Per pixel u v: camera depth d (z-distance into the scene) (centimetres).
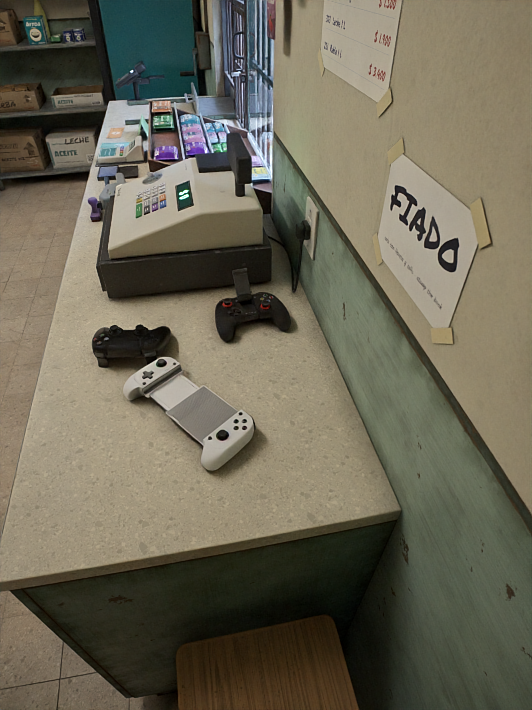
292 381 88.6
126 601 71.8
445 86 44.4
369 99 61.9
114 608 72.8
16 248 307.1
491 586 47.3
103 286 106.2
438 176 48.0
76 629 76.1
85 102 355.4
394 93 54.8
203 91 335.0
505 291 40.0
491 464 45.1
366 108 63.3
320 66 78.9
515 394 40.4
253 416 82.1
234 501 69.5
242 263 107.9
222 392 86.3
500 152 38.2
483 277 42.8
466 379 47.8
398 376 64.4
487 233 41.1
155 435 78.7
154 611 76.9
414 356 58.8
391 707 84.1
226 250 105.2
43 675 126.3
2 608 139.5
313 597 87.7
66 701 121.8
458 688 56.8
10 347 231.7
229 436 74.3
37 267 288.9
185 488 71.1
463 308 46.8
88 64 368.5
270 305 101.0
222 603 80.3
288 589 81.9
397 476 69.1
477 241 42.8
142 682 107.0
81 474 72.7
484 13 37.3
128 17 267.2
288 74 100.6
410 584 68.8
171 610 78.0
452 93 43.5
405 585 70.8
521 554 41.8
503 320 40.8
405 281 58.5
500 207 39.2
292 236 116.6
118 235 103.1
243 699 74.3
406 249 57.1
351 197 73.5
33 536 64.8
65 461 74.5
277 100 113.9
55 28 347.3
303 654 79.4
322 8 74.4
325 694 74.9
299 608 90.6
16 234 322.0
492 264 41.3
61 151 376.3
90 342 96.7
